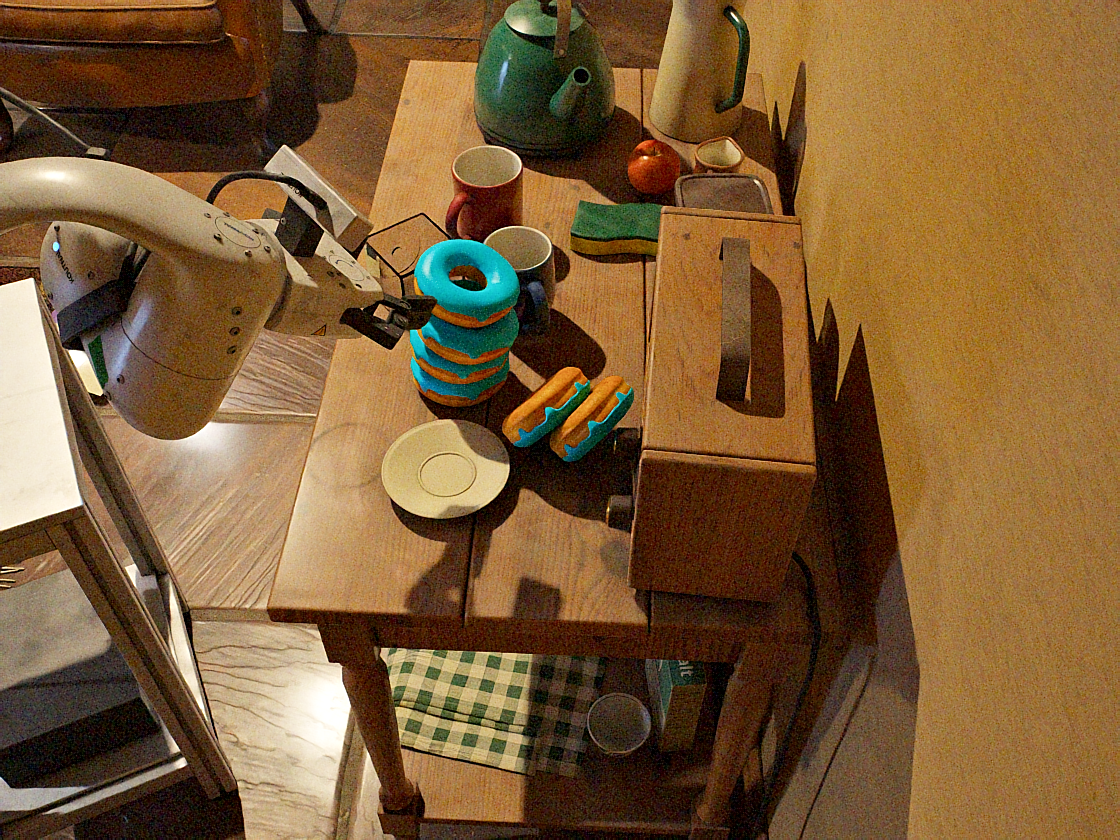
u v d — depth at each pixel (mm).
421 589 915
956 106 755
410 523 961
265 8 2415
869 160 985
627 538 955
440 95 1432
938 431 765
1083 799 529
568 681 1480
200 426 657
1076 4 572
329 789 1552
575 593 916
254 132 2525
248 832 1508
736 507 808
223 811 1528
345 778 1566
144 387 620
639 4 3129
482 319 965
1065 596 557
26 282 1223
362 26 3015
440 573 927
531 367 1095
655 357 847
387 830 1368
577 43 1264
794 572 934
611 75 1324
